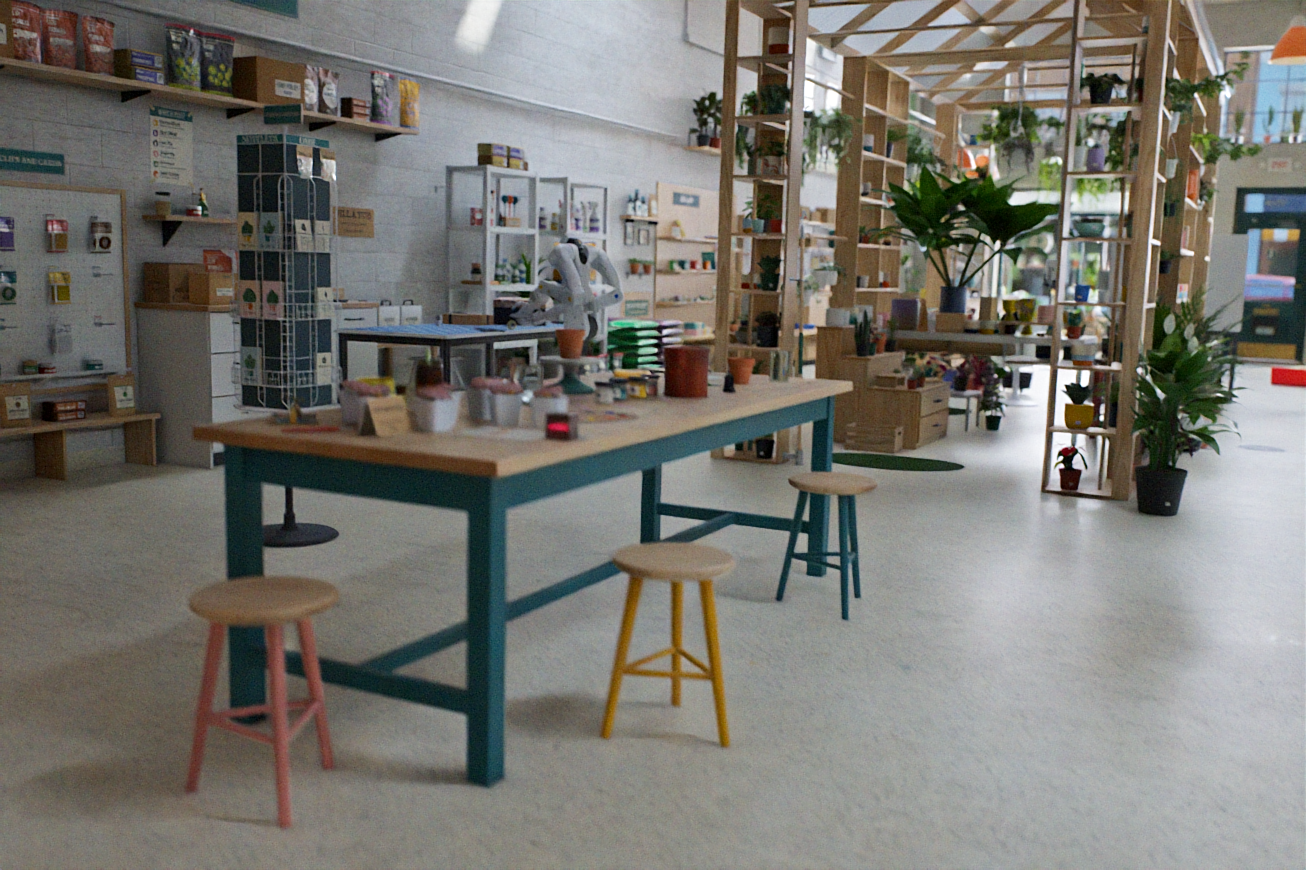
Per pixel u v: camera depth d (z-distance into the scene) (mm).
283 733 2551
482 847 2488
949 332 9023
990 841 2576
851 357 8371
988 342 9517
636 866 2427
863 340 8385
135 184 6808
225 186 7382
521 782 2804
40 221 6284
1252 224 18760
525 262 9801
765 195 7815
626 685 3471
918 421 8239
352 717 3172
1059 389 12988
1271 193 18585
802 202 16042
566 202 9965
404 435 2942
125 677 3423
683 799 2738
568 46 10654
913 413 8225
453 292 9494
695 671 3607
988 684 3564
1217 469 7761
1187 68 8142
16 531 5153
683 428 3401
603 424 3246
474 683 2755
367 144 8471
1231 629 4197
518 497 2791
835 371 8441
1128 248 6964
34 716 3120
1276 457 8368
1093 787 2864
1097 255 19651
